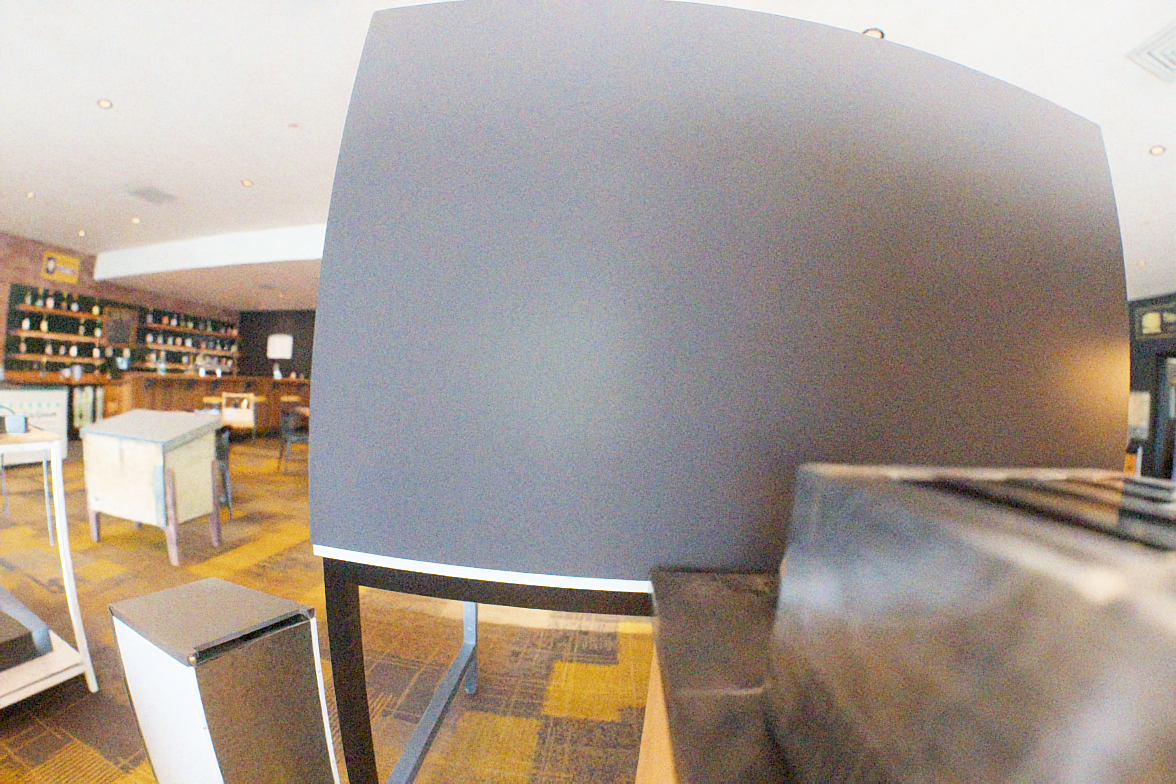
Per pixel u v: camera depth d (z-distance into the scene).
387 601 2.307
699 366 0.654
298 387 8.782
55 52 1.466
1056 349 0.623
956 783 0.100
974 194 0.627
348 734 0.703
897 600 0.163
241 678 0.602
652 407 0.657
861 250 0.640
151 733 0.624
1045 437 0.626
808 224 0.643
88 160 2.805
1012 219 0.624
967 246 0.630
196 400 6.100
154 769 0.653
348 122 0.672
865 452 0.644
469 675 1.601
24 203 3.247
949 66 0.623
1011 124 0.619
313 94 2.596
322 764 0.735
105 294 5.959
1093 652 0.068
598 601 0.680
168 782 0.625
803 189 0.643
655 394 0.657
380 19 0.668
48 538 2.007
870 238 0.639
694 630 0.447
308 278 6.481
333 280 0.675
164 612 0.661
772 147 0.644
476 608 1.611
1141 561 0.077
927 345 0.637
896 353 0.640
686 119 0.649
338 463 0.678
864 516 0.201
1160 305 3.771
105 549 2.131
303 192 4.262
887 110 0.633
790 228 0.645
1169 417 3.757
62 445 3.736
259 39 1.954
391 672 1.669
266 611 0.721
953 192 0.630
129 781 0.762
